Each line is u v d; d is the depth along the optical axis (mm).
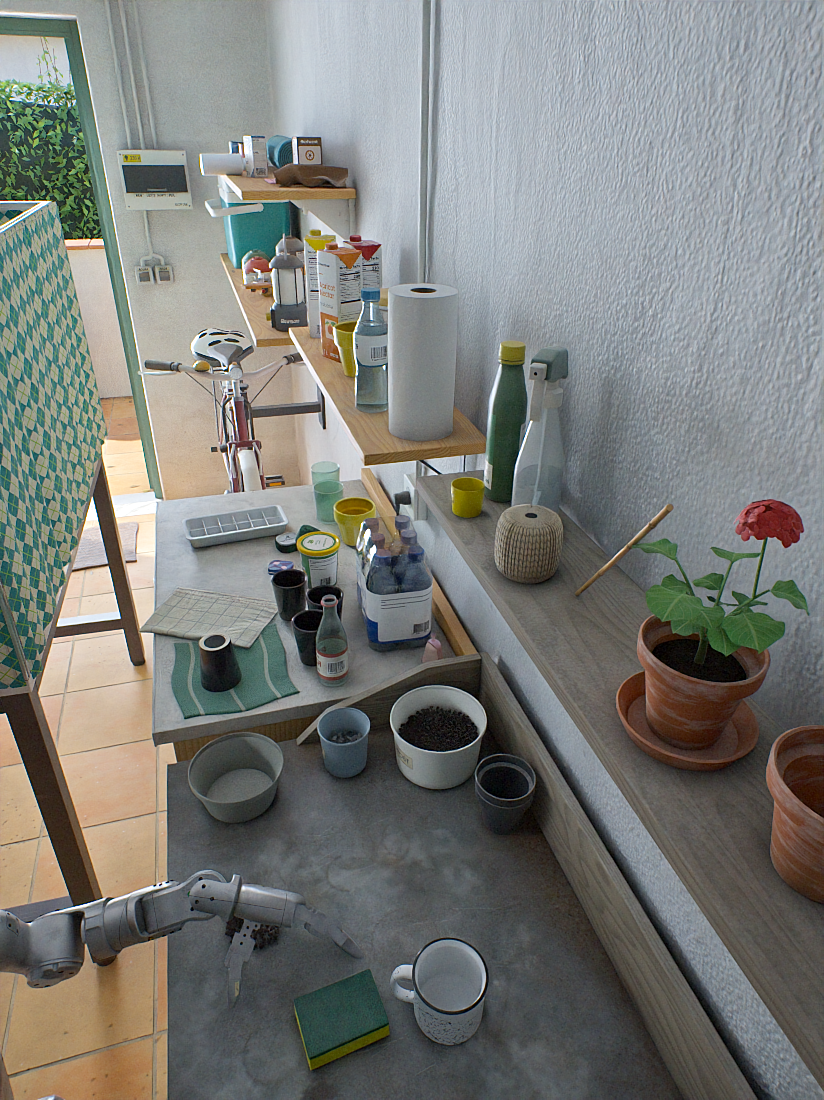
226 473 3916
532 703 1236
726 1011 811
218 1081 862
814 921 492
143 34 2934
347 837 1151
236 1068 874
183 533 1892
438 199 1346
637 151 759
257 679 1405
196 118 3114
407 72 1420
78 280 5056
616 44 773
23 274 1647
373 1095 852
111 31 2881
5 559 1278
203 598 1632
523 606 802
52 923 902
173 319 3472
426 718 1299
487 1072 873
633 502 851
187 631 1525
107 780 2351
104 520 2517
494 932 1020
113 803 2274
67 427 1893
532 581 831
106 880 2048
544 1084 863
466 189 1215
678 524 773
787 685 652
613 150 801
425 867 1107
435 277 1418
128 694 2697
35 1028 1721
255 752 1253
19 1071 1646
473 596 1459
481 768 1159
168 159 3092
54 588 1611
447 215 1315
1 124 5166
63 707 2639
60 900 1750
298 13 2371
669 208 721
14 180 5329
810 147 557
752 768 606
